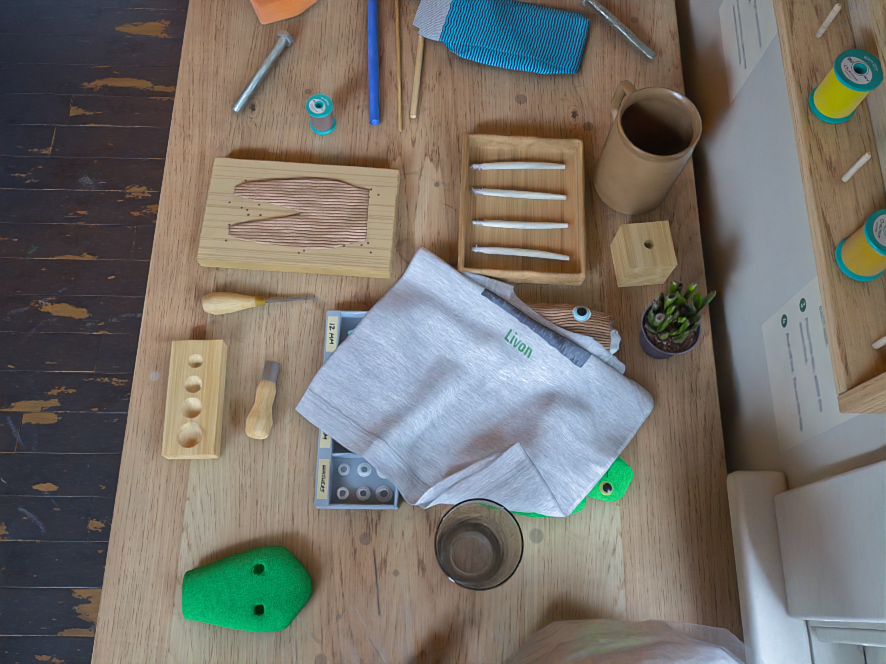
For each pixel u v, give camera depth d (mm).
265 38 931
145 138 1745
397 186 848
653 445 777
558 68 916
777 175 734
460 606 723
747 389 795
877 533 530
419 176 873
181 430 753
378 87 903
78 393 1548
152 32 1841
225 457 764
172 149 878
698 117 767
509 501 717
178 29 1846
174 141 881
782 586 668
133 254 1650
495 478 729
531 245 842
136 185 1705
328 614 718
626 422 777
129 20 1851
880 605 525
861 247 499
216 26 935
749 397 790
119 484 753
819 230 534
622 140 765
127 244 1658
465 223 849
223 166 850
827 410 633
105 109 1768
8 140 1736
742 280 812
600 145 892
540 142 868
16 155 1724
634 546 744
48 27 1839
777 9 603
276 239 821
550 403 766
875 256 493
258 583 706
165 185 862
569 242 845
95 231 1666
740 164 823
